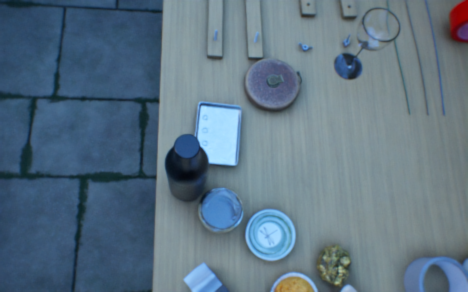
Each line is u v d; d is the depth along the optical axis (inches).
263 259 30.42
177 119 32.72
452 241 32.63
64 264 59.17
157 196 30.78
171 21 35.19
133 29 71.31
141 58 69.93
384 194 33.07
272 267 30.33
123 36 70.69
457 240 32.71
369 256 31.46
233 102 33.74
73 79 67.34
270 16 36.57
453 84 36.89
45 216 60.74
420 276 29.29
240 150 32.63
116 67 68.89
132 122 66.50
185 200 29.96
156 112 67.52
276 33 36.14
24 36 68.45
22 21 69.18
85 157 63.95
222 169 32.00
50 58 67.92
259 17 35.75
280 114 33.96
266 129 33.42
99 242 60.62
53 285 58.20
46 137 64.10
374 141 34.31
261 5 36.78
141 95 68.02
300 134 33.66
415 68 36.88
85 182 62.81
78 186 62.50
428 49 37.65
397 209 32.84
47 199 61.47
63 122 65.11
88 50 69.14
